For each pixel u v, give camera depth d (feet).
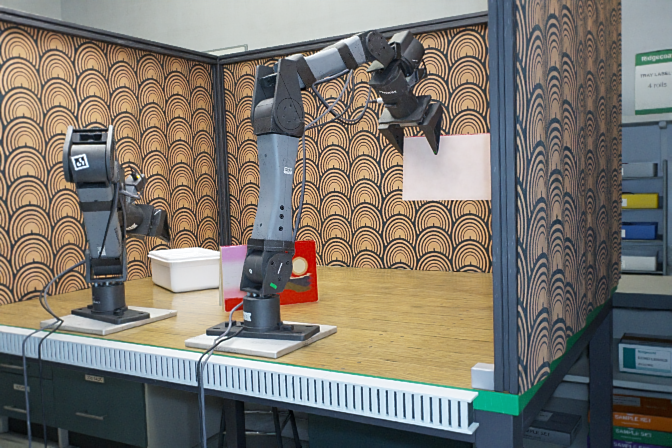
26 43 5.269
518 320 2.567
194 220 6.999
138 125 6.325
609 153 4.703
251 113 3.709
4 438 10.206
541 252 2.743
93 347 3.745
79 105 5.728
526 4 2.539
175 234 6.787
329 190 6.678
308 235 6.877
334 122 6.592
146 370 3.545
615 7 4.845
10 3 10.682
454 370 2.953
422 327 3.825
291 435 9.814
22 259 5.270
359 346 3.438
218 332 3.629
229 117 7.286
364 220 6.481
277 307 3.613
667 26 7.044
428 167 4.532
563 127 3.291
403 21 8.487
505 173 2.569
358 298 4.837
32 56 5.317
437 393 2.675
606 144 4.396
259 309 3.554
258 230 3.636
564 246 3.195
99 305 4.210
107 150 3.662
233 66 7.198
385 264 6.436
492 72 2.541
